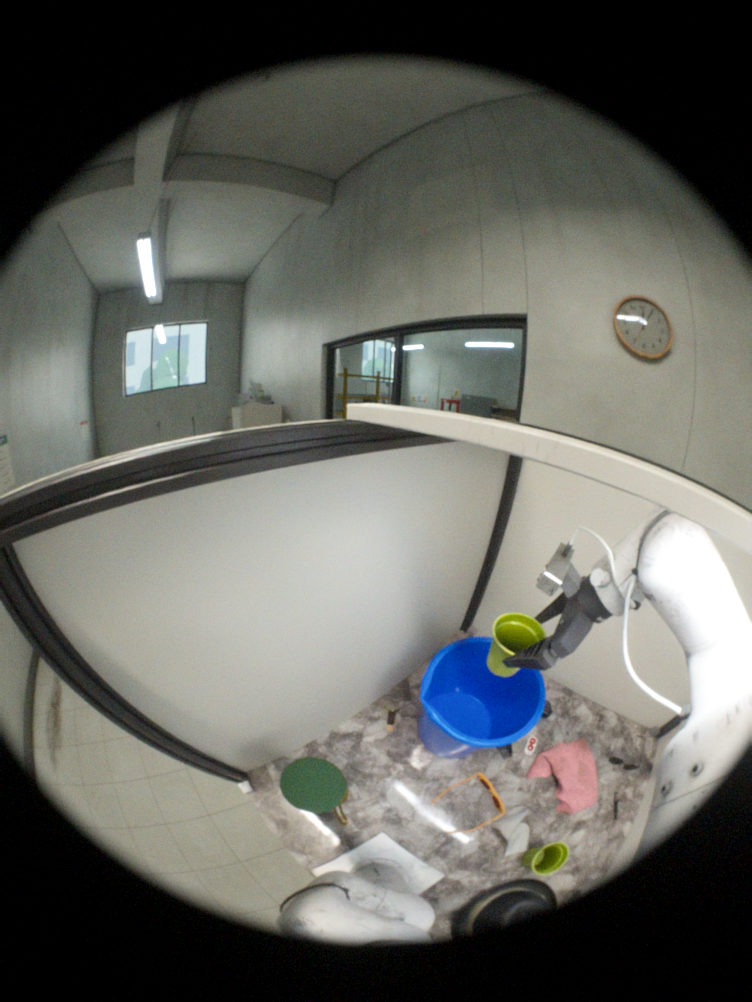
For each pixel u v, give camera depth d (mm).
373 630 417
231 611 221
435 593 539
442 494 412
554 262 677
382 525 335
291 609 276
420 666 694
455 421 155
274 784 308
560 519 531
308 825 219
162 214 847
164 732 165
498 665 318
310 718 397
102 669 116
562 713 452
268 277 2995
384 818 255
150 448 128
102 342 2376
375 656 463
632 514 381
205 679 214
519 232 707
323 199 1447
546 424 1038
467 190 724
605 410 792
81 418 2252
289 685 318
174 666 182
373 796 313
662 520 126
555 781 257
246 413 2855
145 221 725
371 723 512
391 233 1263
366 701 541
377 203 1201
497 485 580
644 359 564
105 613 123
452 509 454
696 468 479
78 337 1571
